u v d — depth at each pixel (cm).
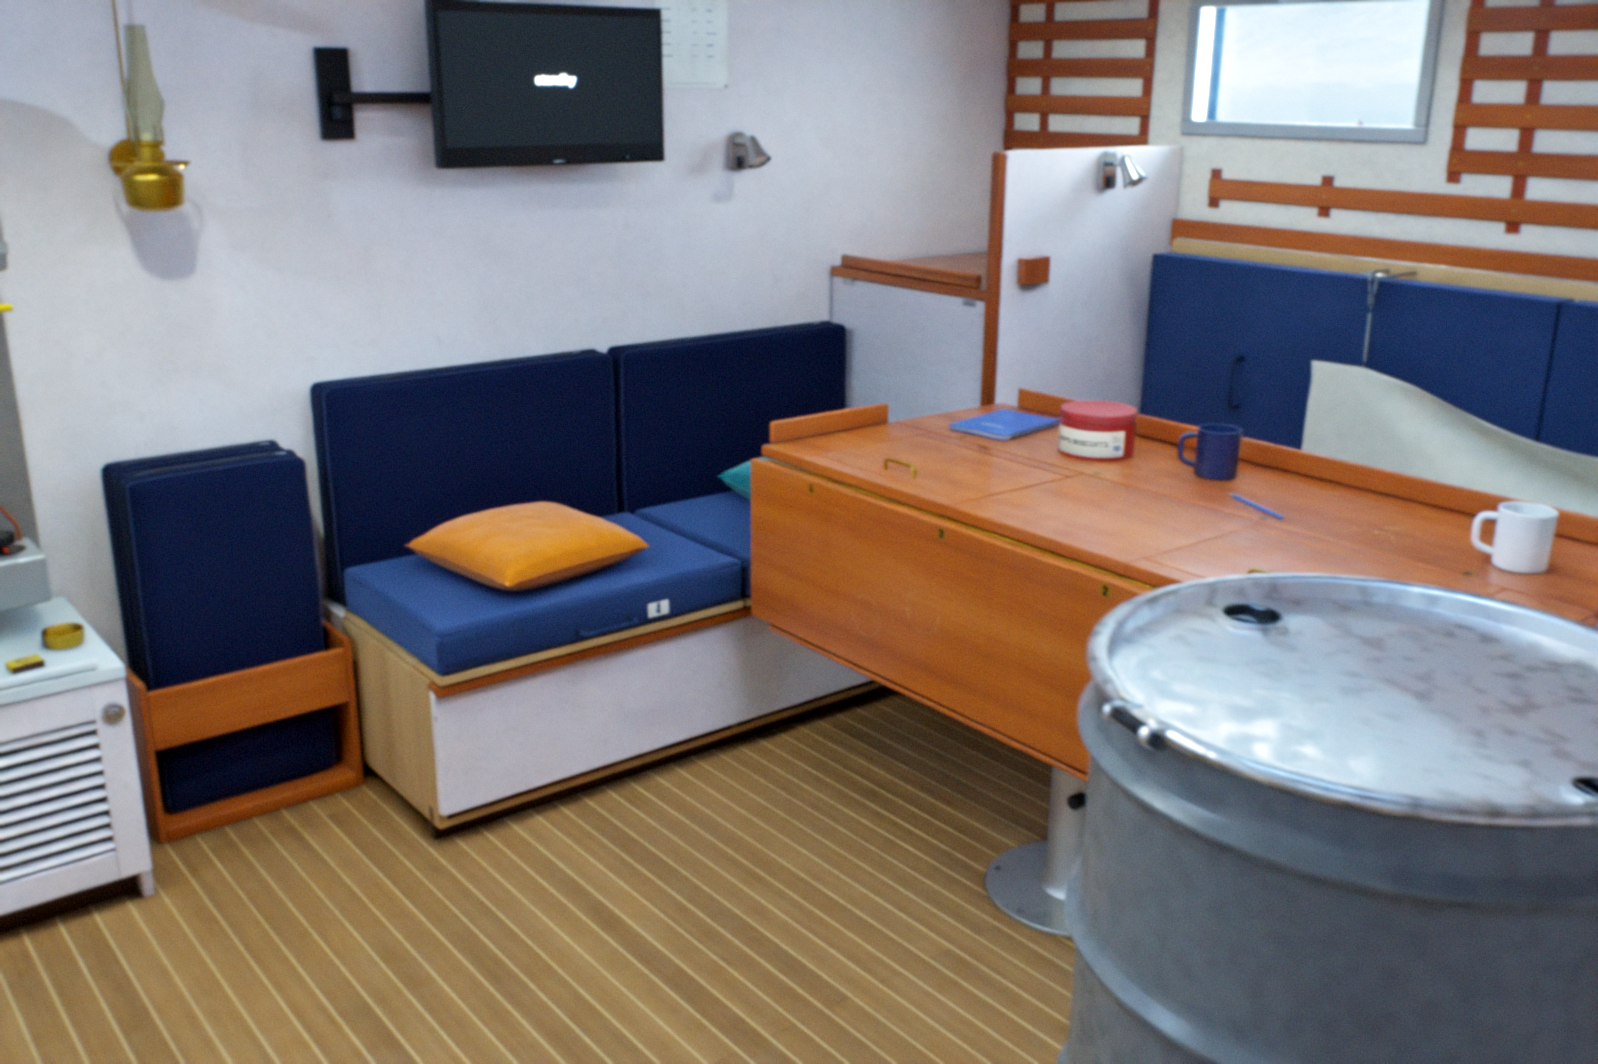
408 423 311.5
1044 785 313.5
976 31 399.5
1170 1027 144.2
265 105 287.9
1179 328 364.1
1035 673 242.0
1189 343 362.4
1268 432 348.9
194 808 294.7
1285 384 342.6
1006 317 343.5
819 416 303.0
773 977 245.9
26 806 285.1
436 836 289.3
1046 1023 234.5
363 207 305.1
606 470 346.0
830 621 284.3
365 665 303.0
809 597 288.4
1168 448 296.8
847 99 377.5
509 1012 236.2
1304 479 274.5
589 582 297.7
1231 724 145.7
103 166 272.5
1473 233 314.6
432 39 294.5
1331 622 173.3
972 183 412.4
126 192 263.1
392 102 298.7
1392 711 148.9
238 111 285.1
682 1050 227.3
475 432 322.0
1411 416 317.2
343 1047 227.4
